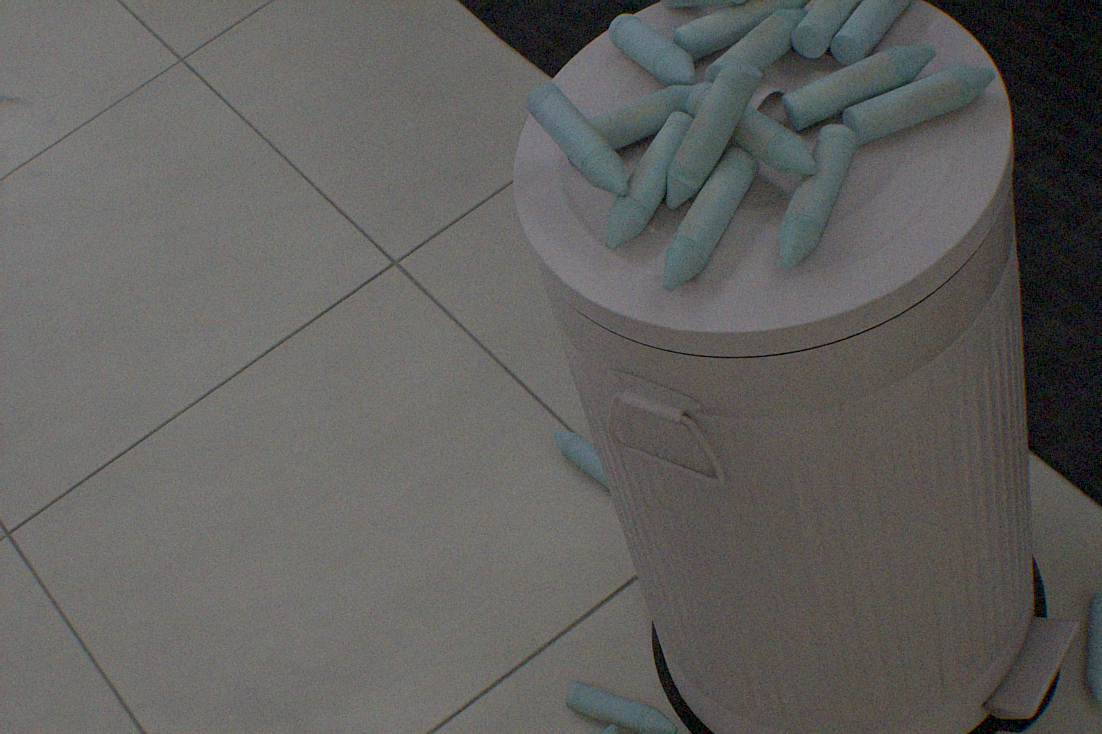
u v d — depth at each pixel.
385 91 2.346
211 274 2.230
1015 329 1.362
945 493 1.375
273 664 1.877
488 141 2.245
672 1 1.386
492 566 1.881
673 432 1.322
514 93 2.284
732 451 1.310
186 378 2.140
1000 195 1.235
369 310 2.130
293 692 1.851
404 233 2.189
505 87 2.295
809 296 1.207
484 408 2.003
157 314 2.213
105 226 2.329
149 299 2.231
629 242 1.269
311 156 2.308
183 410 2.114
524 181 1.336
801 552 1.387
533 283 2.092
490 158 2.227
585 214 1.295
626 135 1.299
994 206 1.229
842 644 1.476
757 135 1.231
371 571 1.914
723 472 1.316
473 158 2.234
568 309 1.307
